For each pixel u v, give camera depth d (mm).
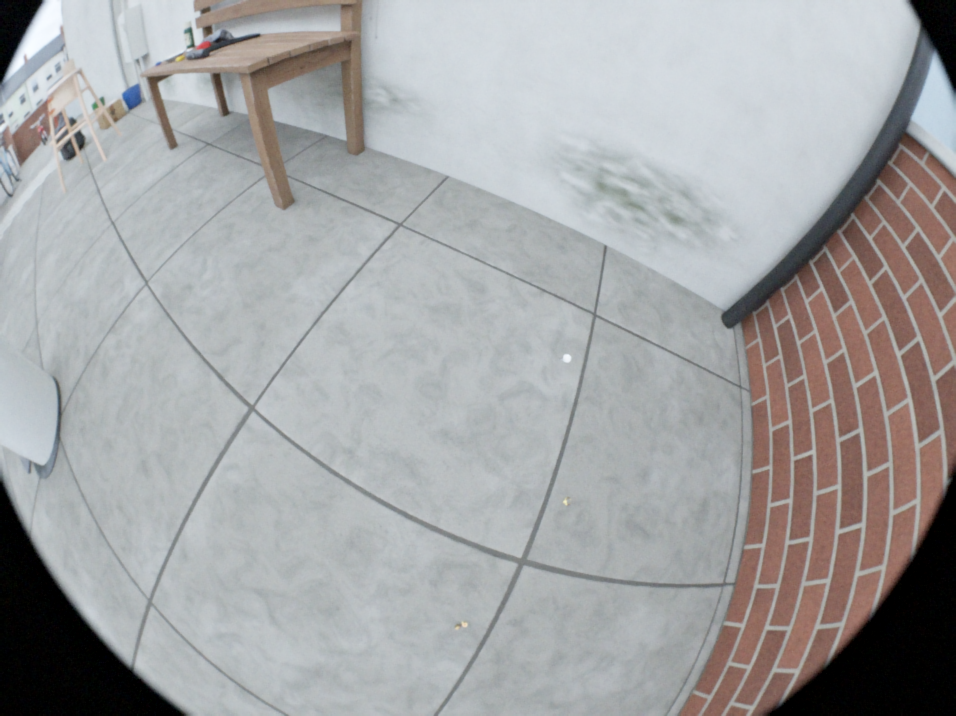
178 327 509
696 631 251
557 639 290
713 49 416
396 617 297
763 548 318
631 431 580
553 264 846
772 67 354
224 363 500
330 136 1090
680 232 789
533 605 340
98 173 754
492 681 223
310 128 1102
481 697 193
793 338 573
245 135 1041
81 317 384
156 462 317
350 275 703
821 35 204
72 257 458
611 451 548
